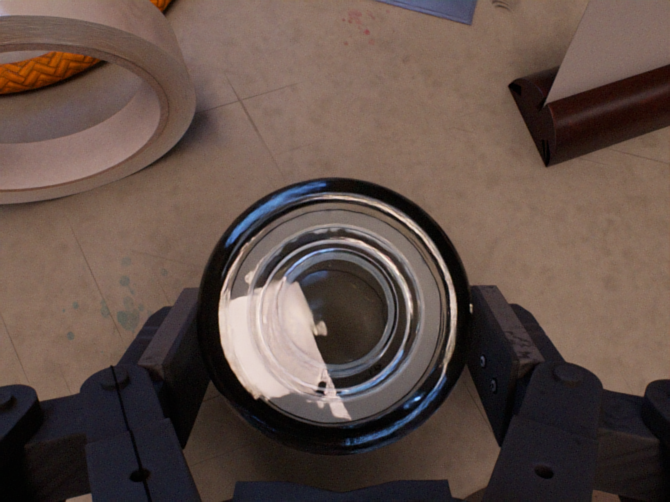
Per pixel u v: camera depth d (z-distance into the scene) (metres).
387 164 0.212
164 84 0.158
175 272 0.199
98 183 0.202
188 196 0.206
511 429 0.073
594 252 0.208
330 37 0.224
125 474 0.066
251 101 0.216
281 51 0.221
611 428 0.087
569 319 0.202
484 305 0.120
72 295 0.195
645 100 0.205
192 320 0.115
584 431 0.079
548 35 0.229
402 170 0.212
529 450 0.069
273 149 0.212
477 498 0.603
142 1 0.143
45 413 0.092
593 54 0.186
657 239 0.211
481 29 0.228
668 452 0.084
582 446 0.070
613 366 0.198
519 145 0.217
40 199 0.196
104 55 0.136
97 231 0.201
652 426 0.086
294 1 0.227
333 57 0.222
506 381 0.103
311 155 0.212
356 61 0.222
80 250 0.199
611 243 0.209
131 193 0.205
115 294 0.196
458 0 0.230
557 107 0.199
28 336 0.191
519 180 0.213
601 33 0.177
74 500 0.180
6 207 0.201
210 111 0.214
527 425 0.074
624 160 0.218
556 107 0.199
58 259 0.198
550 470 0.066
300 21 0.225
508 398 0.103
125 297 0.196
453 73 0.223
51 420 0.090
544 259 0.207
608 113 0.203
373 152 0.213
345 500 0.070
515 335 0.108
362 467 0.186
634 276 0.207
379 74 0.221
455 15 0.228
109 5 0.130
